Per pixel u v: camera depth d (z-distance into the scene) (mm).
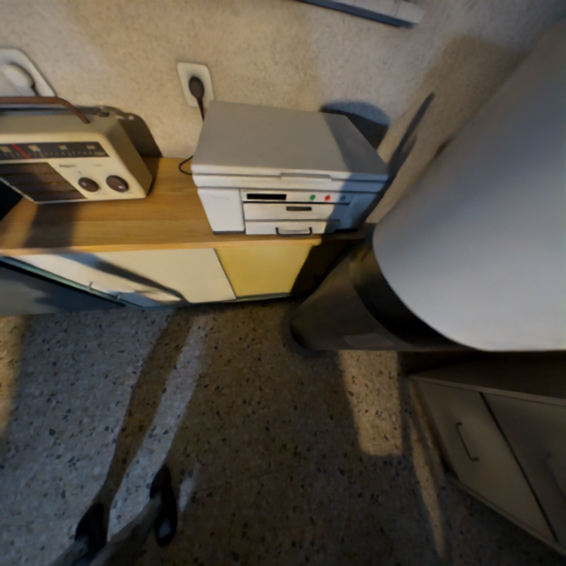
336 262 609
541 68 86
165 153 528
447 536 569
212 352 790
